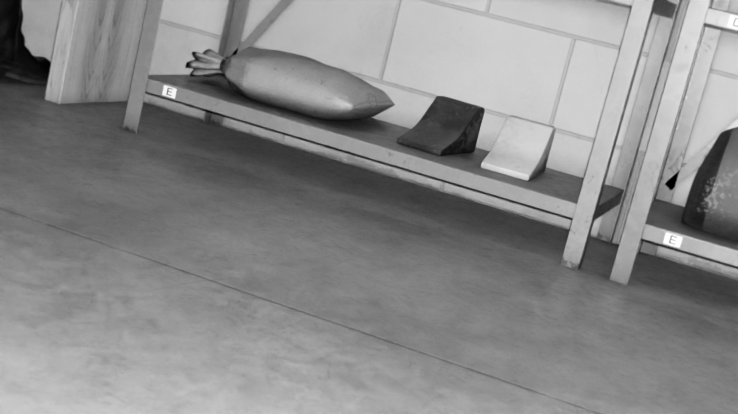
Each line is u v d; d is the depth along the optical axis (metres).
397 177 2.849
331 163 2.831
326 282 1.807
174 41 3.002
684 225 2.368
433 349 1.609
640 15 2.235
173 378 1.288
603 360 1.753
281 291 1.704
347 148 2.457
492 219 2.626
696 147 2.618
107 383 1.232
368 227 2.249
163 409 1.202
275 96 2.572
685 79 2.222
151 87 2.589
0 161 2.060
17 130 2.343
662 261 2.621
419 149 2.510
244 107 2.523
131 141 2.510
